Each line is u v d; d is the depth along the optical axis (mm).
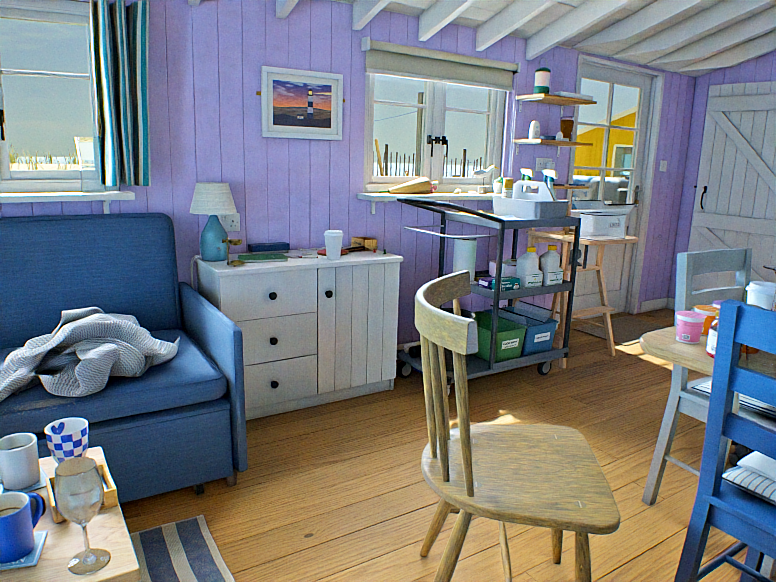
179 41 2356
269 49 2565
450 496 1223
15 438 1180
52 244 2119
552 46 3230
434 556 1663
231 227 2642
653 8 3052
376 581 1553
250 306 2368
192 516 1810
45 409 1578
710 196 4299
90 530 1033
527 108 3475
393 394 2842
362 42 2785
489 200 3467
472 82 3179
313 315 2537
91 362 1619
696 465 2206
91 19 2079
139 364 1749
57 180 2250
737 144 4068
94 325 1755
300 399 2630
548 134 3617
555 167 3713
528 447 1448
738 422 1128
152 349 1786
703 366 1199
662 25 3354
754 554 1495
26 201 2066
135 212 2411
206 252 2440
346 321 2636
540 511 1167
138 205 2412
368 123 2949
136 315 2300
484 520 1842
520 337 2952
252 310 2377
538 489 1256
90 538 1010
